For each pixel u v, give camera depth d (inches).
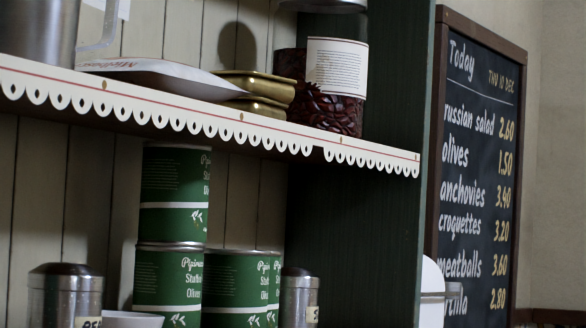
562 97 136.10
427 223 105.24
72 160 62.27
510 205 125.13
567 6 136.47
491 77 118.75
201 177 63.57
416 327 79.80
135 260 63.77
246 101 65.40
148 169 63.49
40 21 50.31
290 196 82.73
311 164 82.09
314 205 82.15
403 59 80.72
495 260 121.47
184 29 71.03
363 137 81.31
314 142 66.62
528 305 135.80
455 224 111.05
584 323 133.40
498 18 123.78
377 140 80.99
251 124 60.58
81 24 62.55
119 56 65.54
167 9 69.41
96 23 63.66
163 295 62.69
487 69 117.66
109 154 65.03
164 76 56.86
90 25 63.21
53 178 60.97
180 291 62.86
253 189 78.66
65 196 61.92
